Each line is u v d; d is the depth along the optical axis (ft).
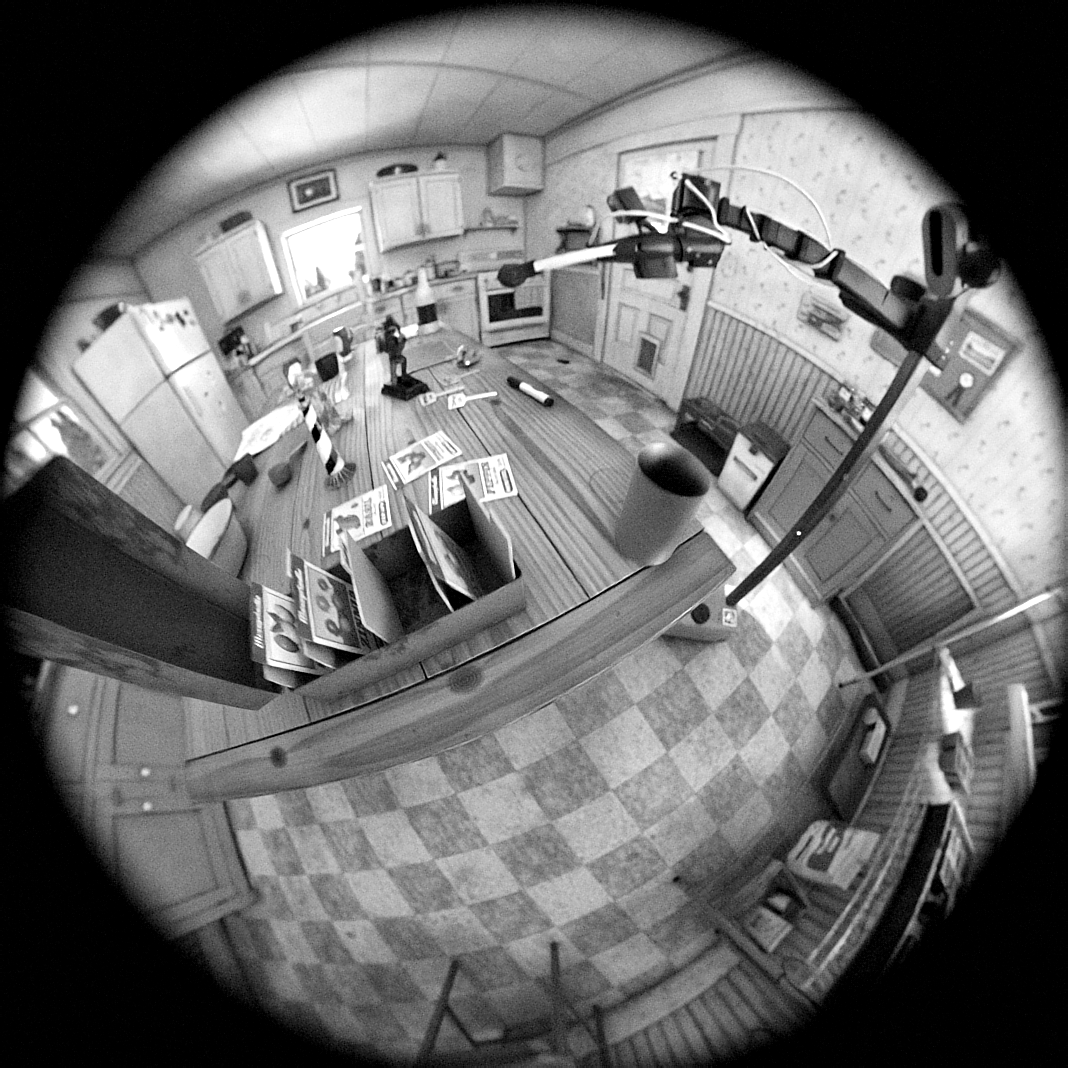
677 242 0.591
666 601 0.975
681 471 0.936
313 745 0.632
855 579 3.165
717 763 2.376
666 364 5.689
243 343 3.562
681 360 5.179
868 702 1.759
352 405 1.835
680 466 0.926
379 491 1.256
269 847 1.170
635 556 1.041
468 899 1.438
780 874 0.848
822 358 2.359
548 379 6.884
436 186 3.196
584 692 3.016
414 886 1.451
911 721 1.265
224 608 0.553
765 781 2.078
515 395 1.720
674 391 5.892
